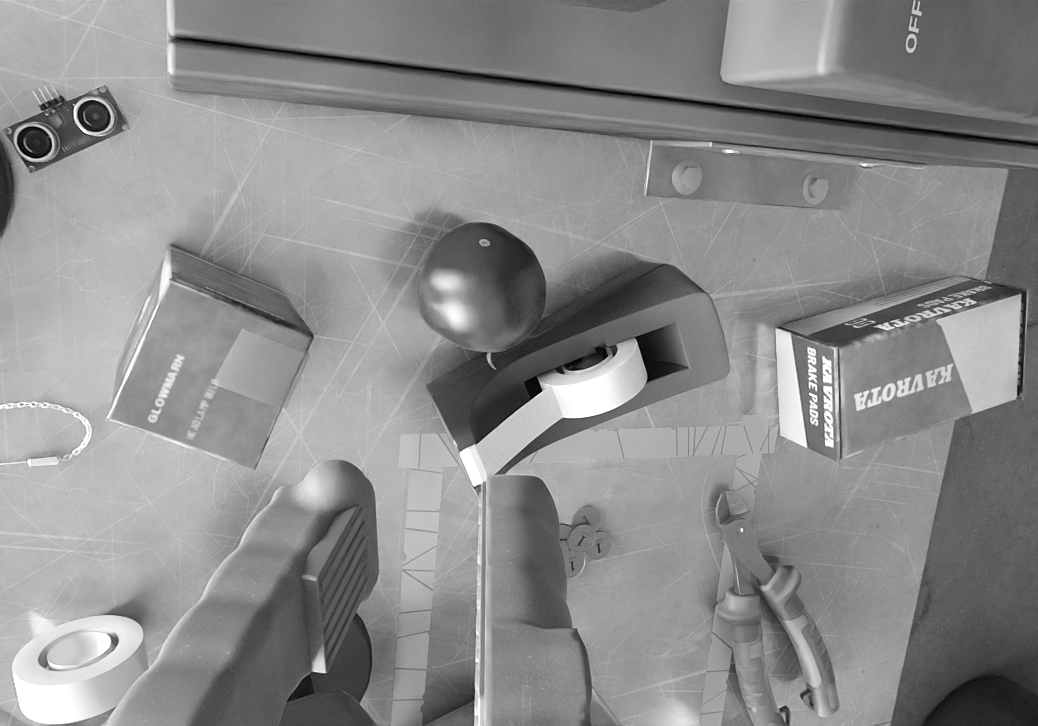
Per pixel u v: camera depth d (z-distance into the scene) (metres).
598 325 0.432
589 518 0.513
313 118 0.401
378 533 0.466
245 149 0.394
